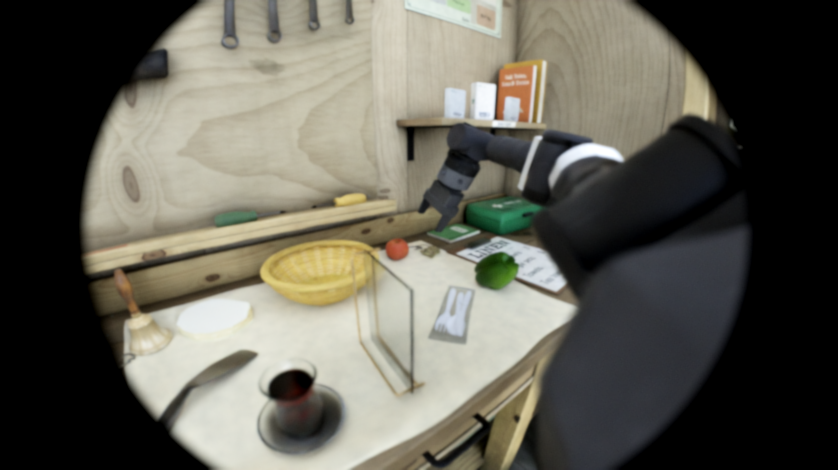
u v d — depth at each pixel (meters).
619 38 0.757
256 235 0.578
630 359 0.078
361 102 0.723
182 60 0.466
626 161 0.200
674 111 0.712
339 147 0.726
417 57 0.792
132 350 0.403
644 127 0.787
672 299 0.077
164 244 0.476
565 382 0.094
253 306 0.566
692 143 0.160
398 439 0.312
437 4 0.767
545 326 0.513
